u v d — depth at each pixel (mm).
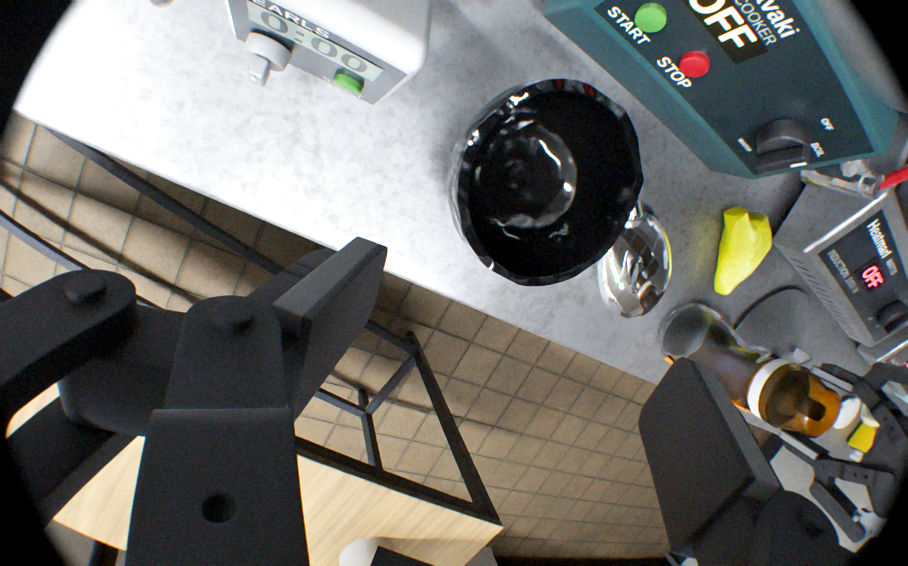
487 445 1717
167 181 991
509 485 1869
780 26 186
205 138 243
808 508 54
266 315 57
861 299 450
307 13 163
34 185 878
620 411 1910
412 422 1543
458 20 262
